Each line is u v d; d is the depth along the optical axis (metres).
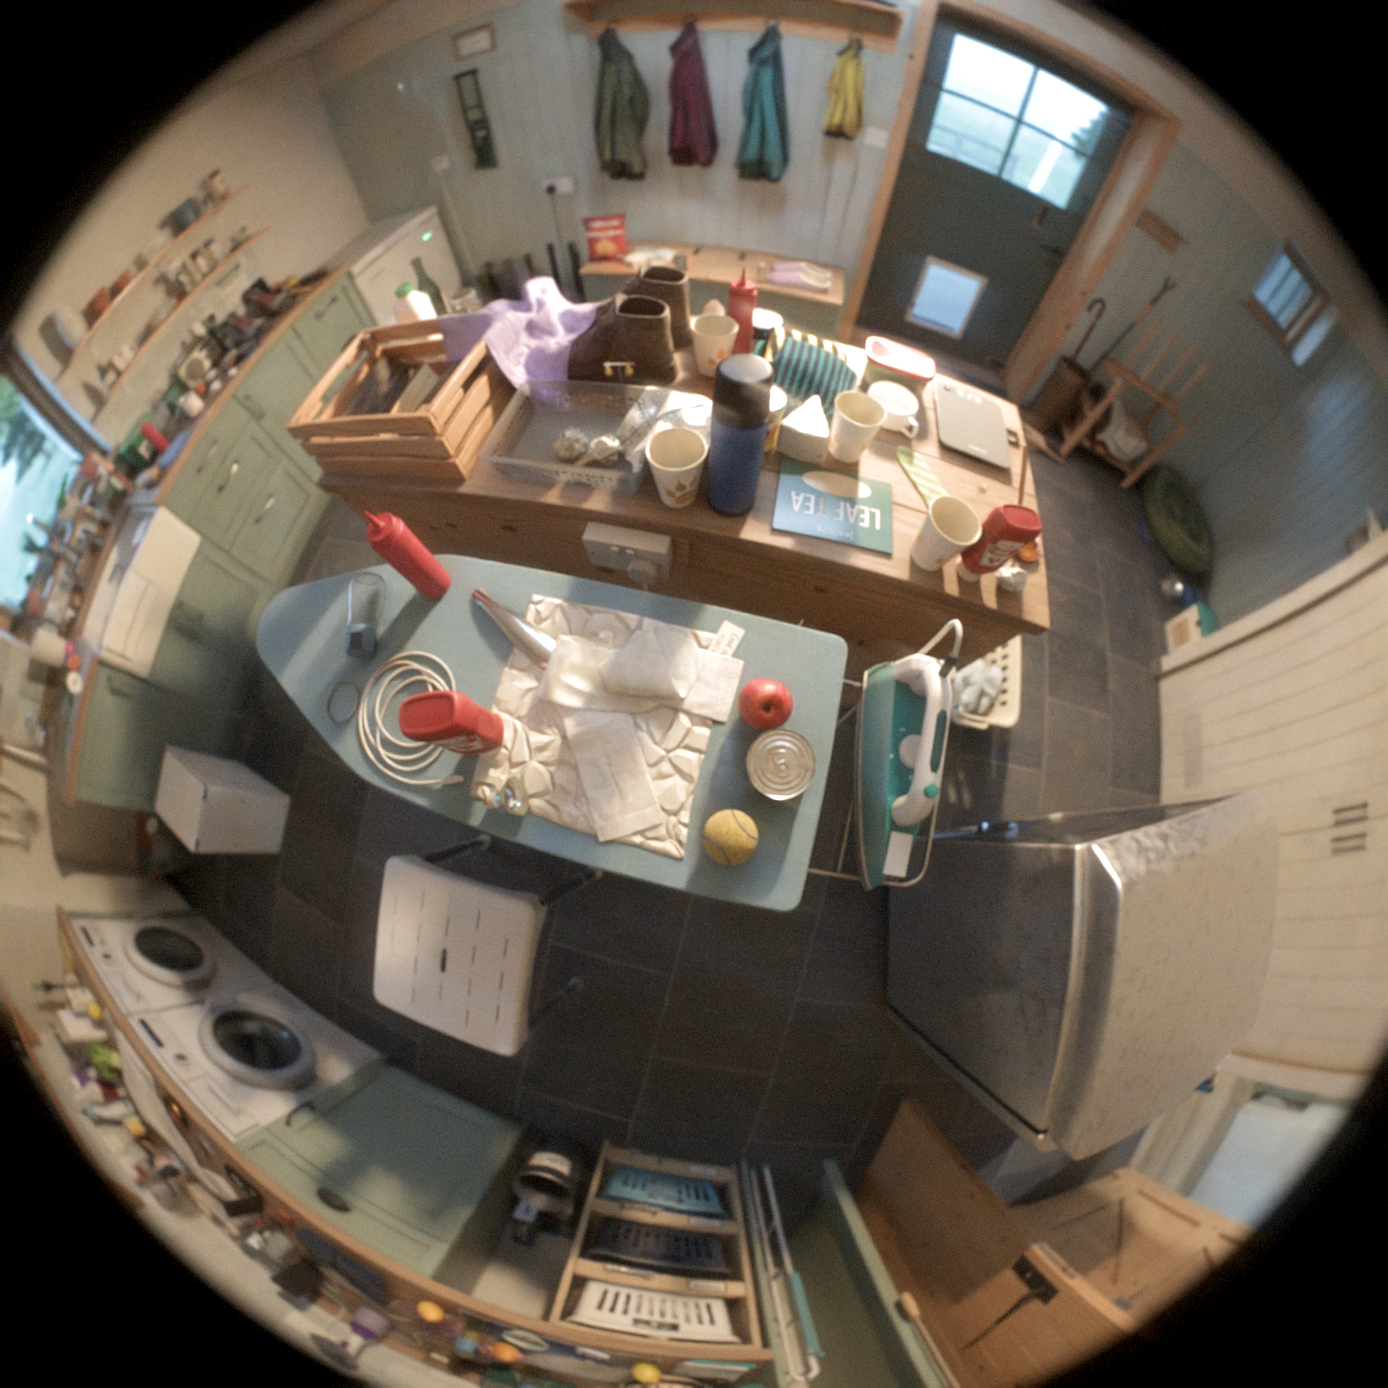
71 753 0.521
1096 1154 0.924
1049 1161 0.965
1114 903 0.482
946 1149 0.804
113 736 0.745
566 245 1.748
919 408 0.810
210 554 1.123
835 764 1.490
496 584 0.660
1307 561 0.929
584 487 0.732
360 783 1.432
